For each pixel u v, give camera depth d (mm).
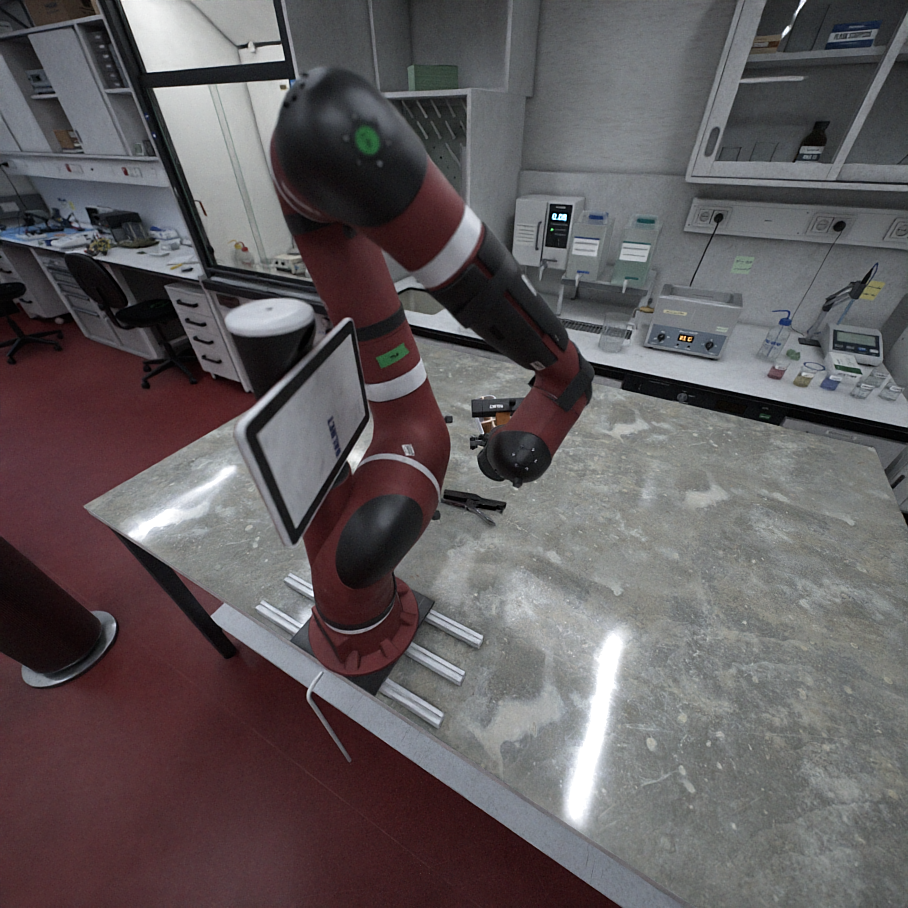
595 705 686
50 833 1227
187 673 1586
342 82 303
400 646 729
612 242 2089
